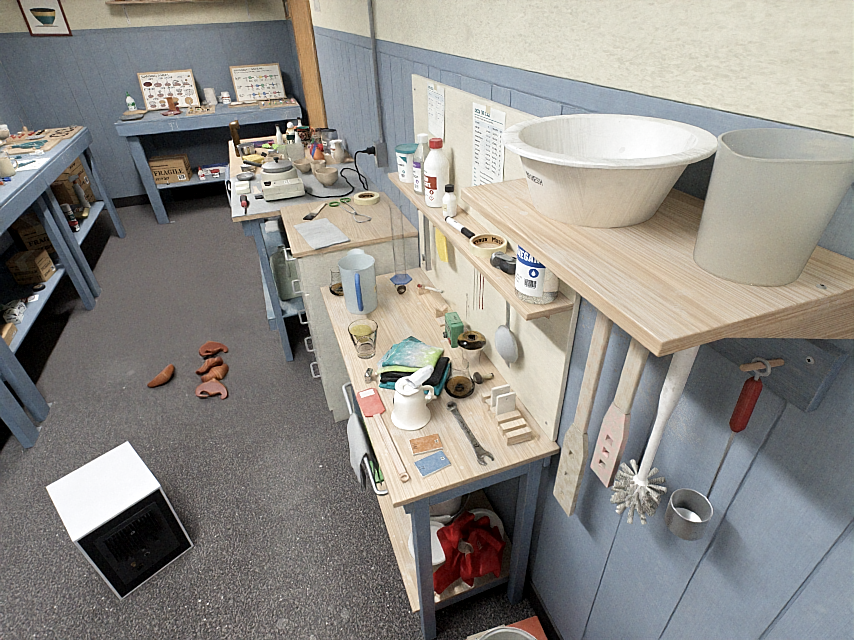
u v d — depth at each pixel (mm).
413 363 1354
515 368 1239
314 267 1799
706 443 697
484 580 1491
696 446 717
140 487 1558
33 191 2667
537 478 1198
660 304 411
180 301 3236
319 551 1725
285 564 1690
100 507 1501
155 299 3271
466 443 1145
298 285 2601
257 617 1548
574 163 477
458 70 1209
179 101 4318
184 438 2203
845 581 546
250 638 1498
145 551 1585
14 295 2735
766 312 396
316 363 2403
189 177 4449
